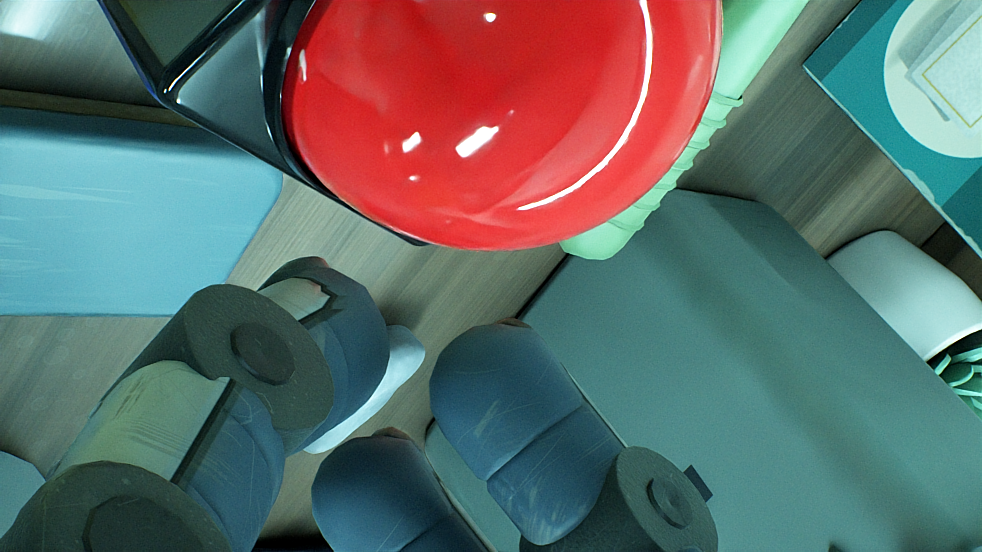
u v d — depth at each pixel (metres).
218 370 0.137
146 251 0.335
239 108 0.238
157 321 0.392
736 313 0.437
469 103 0.219
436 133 0.223
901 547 0.389
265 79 0.235
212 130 0.240
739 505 0.426
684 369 0.444
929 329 0.570
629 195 0.243
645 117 0.229
